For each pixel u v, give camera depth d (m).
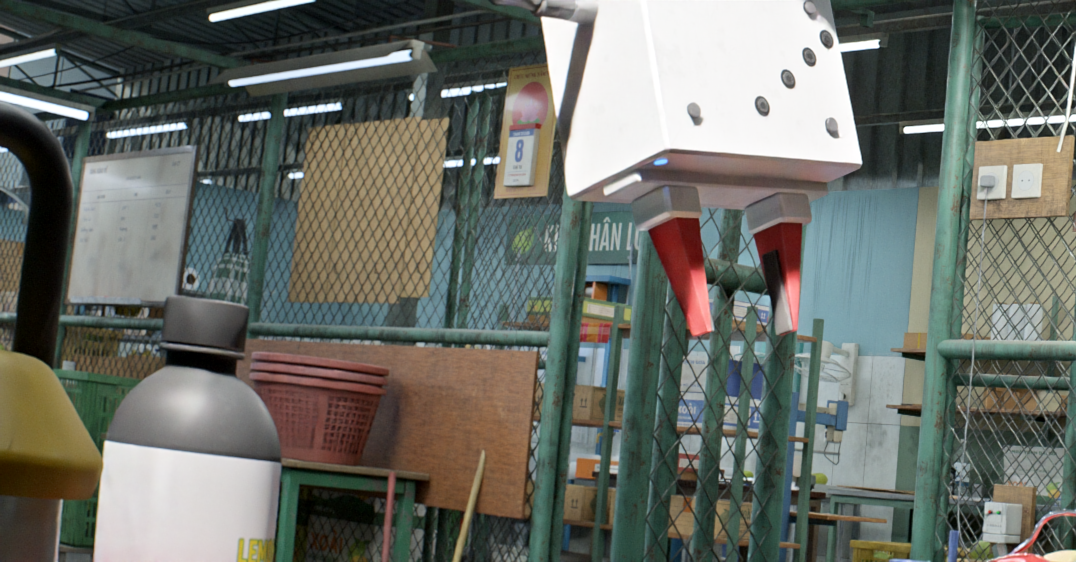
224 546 0.506
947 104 5.039
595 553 8.132
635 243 12.943
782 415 3.641
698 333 0.712
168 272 7.421
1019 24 5.076
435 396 6.110
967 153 5.067
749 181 0.743
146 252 7.568
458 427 6.009
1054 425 10.638
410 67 6.276
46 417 0.281
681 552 11.694
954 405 4.958
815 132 0.751
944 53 11.687
